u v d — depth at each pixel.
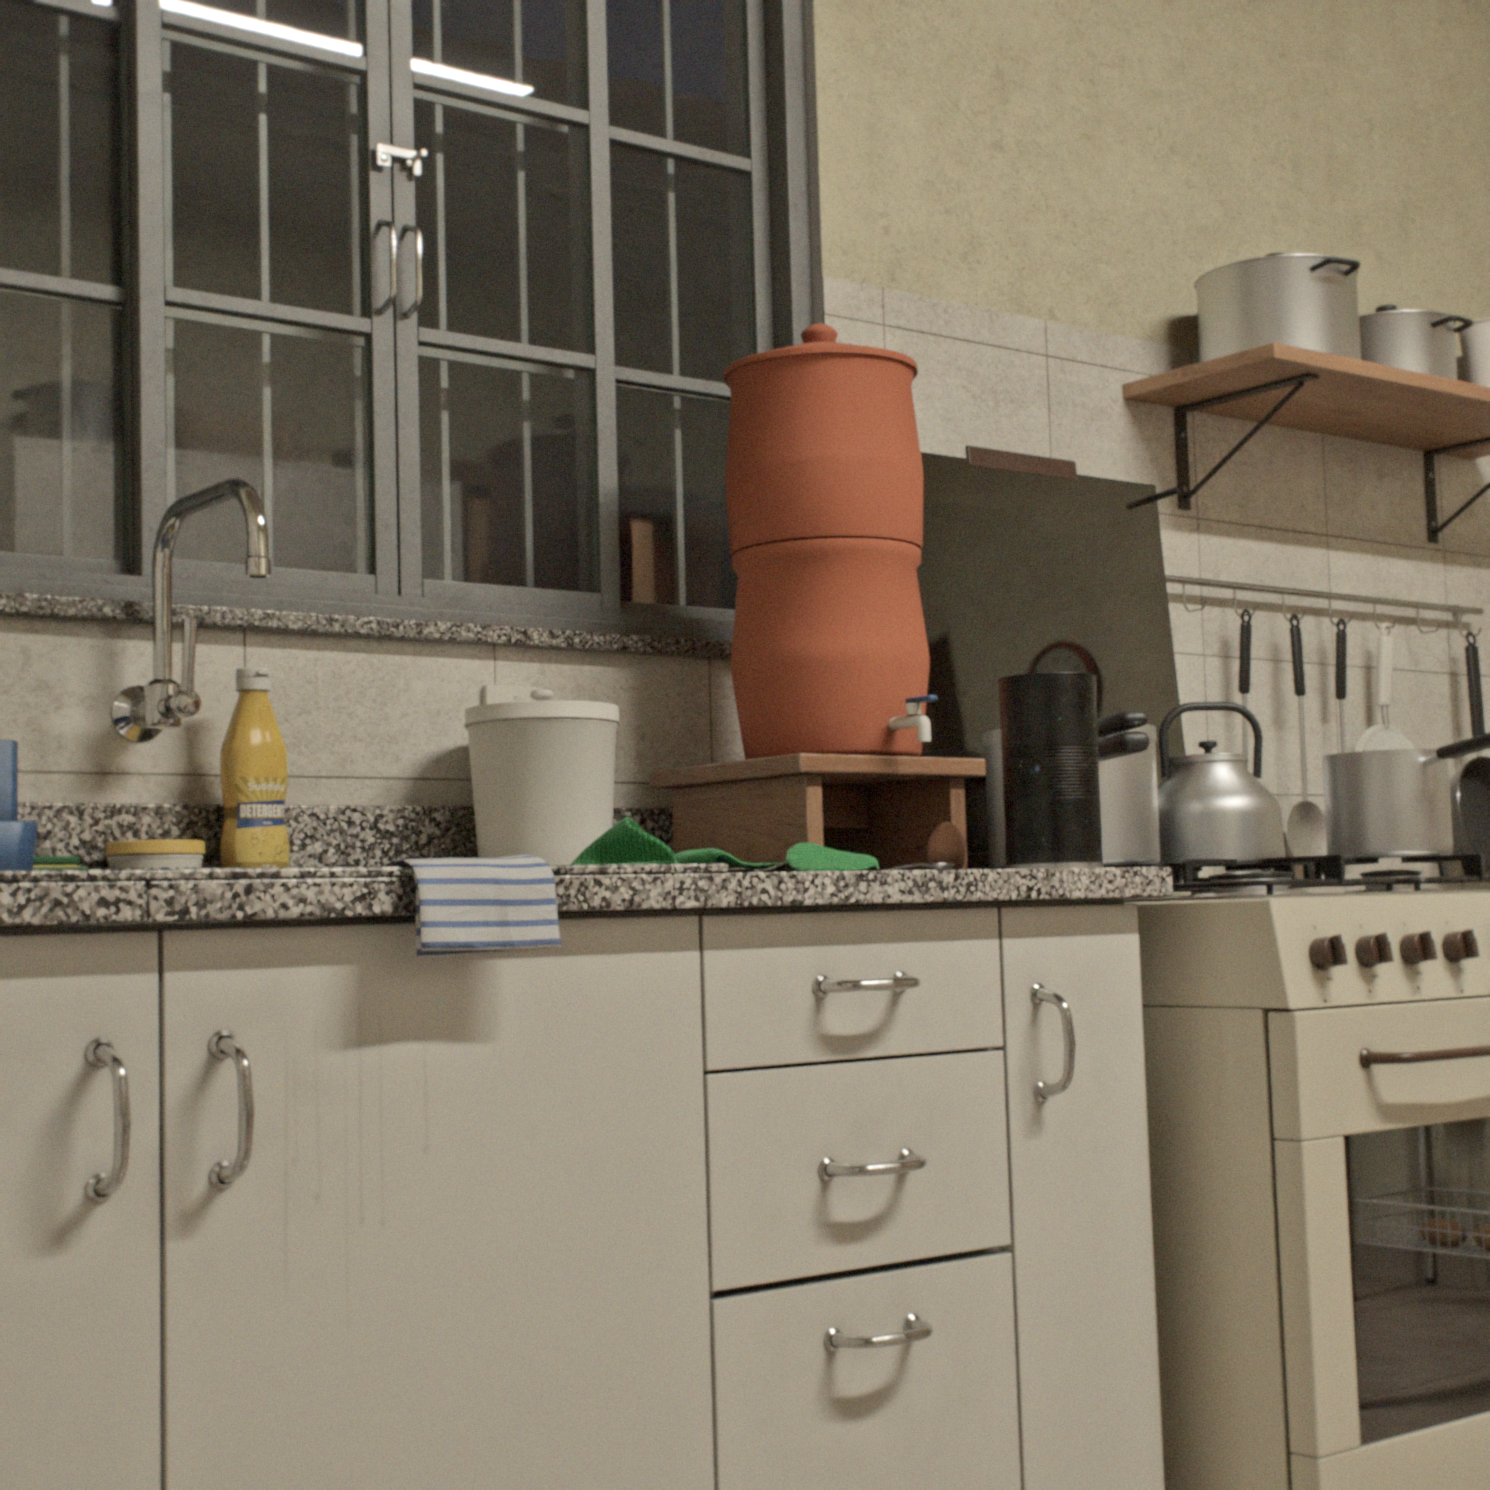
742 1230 1.941
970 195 2.996
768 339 2.831
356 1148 1.719
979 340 2.981
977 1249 2.112
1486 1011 2.402
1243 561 3.283
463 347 2.515
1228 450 3.283
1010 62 3.065
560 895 1.817
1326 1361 2.189
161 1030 1.635
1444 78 3.708
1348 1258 2.224
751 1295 1.942
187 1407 1.619
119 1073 1.566
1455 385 3.186
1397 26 3.637
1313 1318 2.183
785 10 2.844
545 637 2.485
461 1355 1.760
